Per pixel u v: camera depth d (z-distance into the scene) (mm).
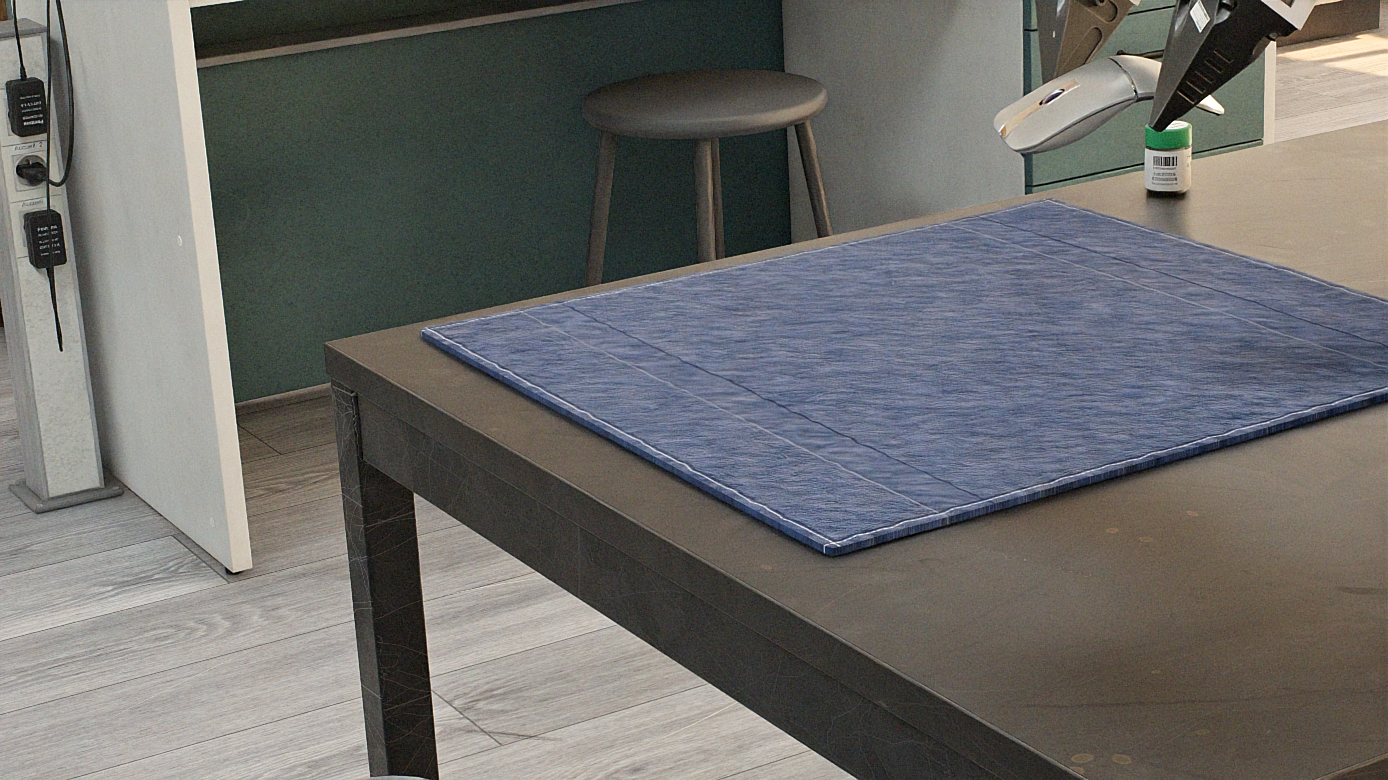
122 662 2831
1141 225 1487
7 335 3292
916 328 1321
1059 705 907
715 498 1117
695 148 3219
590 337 1337
